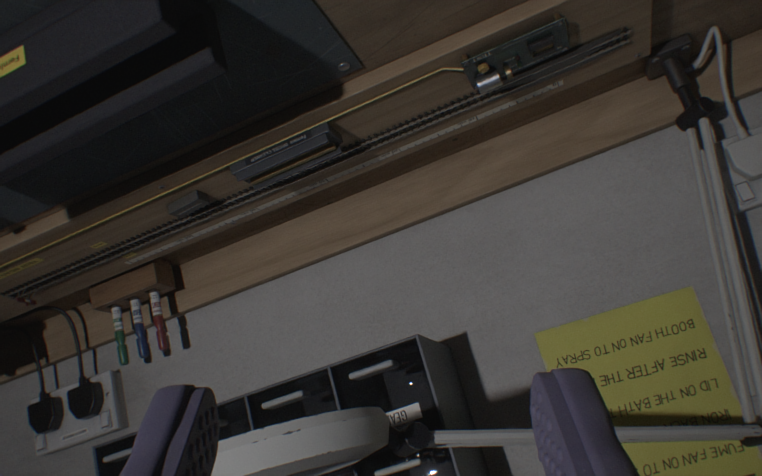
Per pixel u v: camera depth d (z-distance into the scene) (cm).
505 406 88.7
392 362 76.9
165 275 101.9
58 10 52.4
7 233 84.0
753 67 86.4
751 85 86.0
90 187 78.8
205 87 67.5
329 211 100.9
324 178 89.0
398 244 98.2
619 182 90.3
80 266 93.2
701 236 85.7
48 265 90.8
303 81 70.9
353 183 97.1
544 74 78.6
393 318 96.1
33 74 51.8
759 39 86.9
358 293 98.5
